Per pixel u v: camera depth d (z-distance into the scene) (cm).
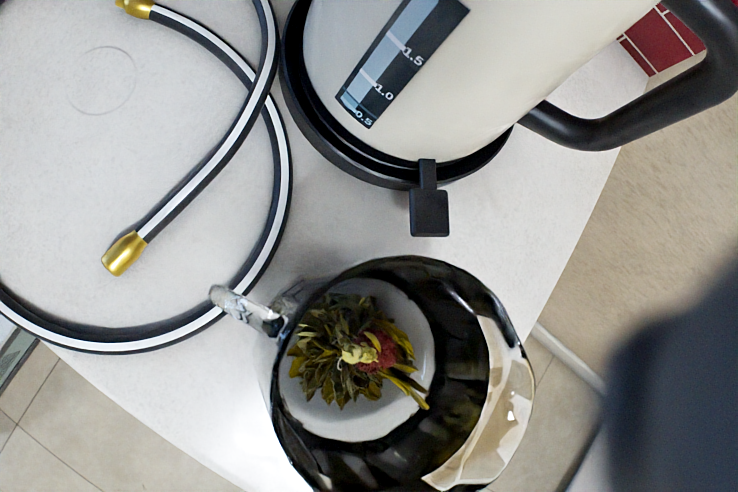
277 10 29.9
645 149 50.8
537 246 33.8
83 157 24.9
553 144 35.6
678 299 71.3
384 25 18.5
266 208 28.1
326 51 23.2
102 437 96.6
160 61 27.0
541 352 137.0
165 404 24.7
